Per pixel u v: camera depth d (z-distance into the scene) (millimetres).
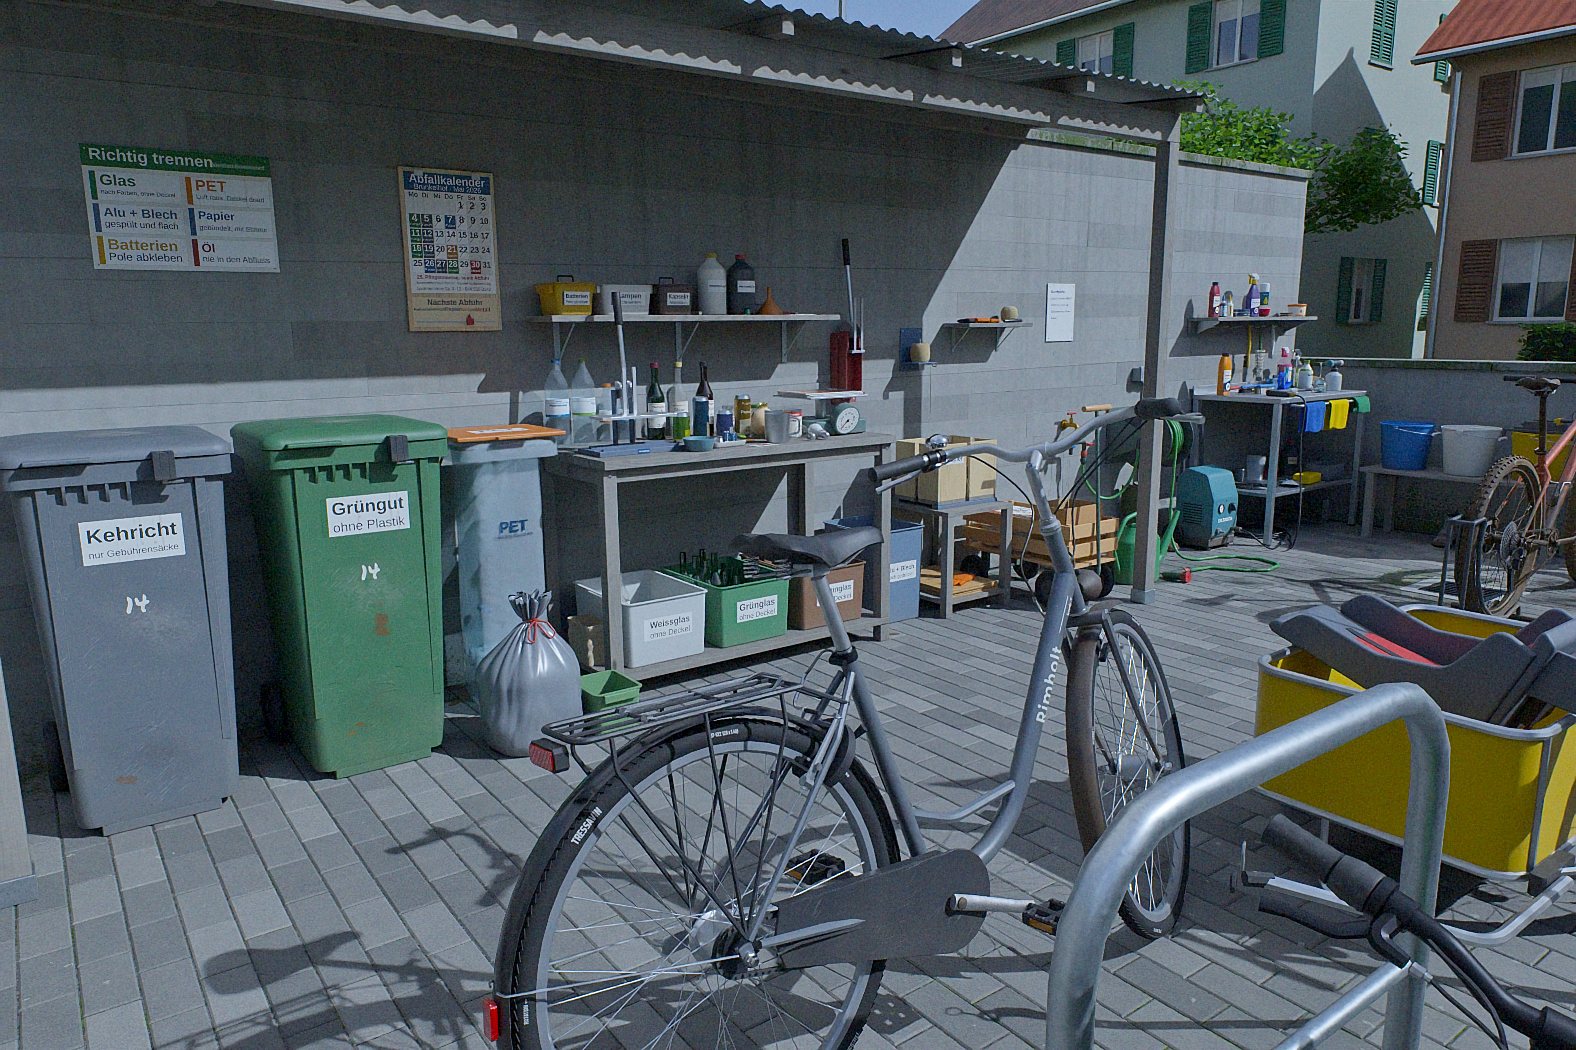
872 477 2159
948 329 5134
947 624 4612
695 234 4231
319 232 3413
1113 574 5332
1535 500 4585
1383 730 2247
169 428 2956
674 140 4115
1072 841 2675
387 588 3073
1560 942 2222
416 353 3650
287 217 3351
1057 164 5422
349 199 3451
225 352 3303
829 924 1696
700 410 4049
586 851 1500
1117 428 5917
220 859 2626
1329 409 6207
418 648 3157
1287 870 2530
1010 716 3527
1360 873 950
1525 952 2187
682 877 2525
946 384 5179
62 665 2622
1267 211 6618
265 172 3291
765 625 4063
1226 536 6096
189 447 2694
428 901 2423
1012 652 4212
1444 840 2172
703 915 1662
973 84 3811
